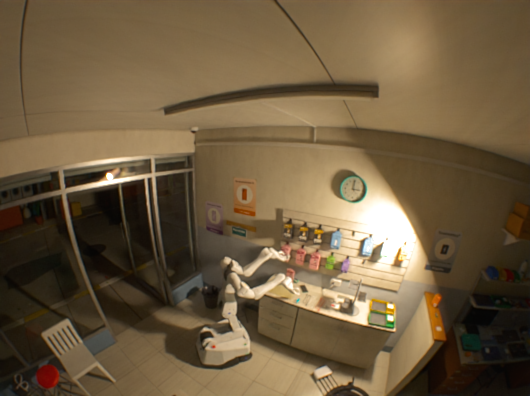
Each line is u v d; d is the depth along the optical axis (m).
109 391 1.273
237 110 1.330
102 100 0.731
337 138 1.888
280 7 0.247
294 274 2.499
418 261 1.673
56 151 1.296
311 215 2.200
